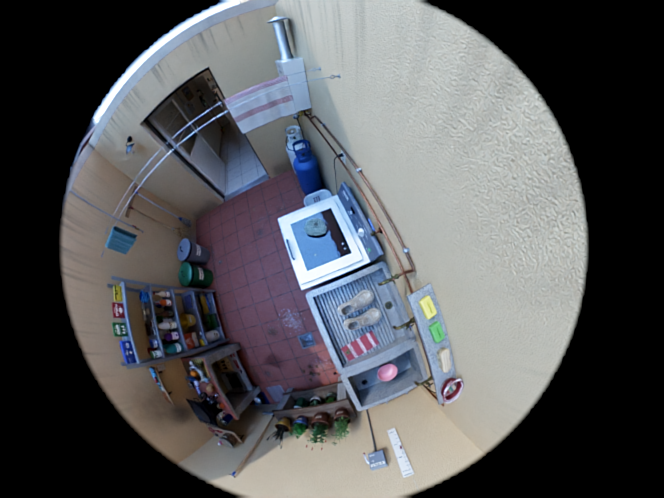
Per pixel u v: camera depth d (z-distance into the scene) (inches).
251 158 109.27
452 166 11.67
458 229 14.45
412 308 23.30
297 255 45.04
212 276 83.94
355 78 16.24
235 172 106.87
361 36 7.45
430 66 5.57
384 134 19.92
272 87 23.53
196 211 91.48
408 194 22.07
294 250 45.52
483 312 12.04
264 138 69.39
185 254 68.32
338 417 35.64
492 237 9.64
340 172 51.16
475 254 12.61
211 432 23.31
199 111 79.31
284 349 70.43
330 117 34.88
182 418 17.75
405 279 32.99
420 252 24.87
